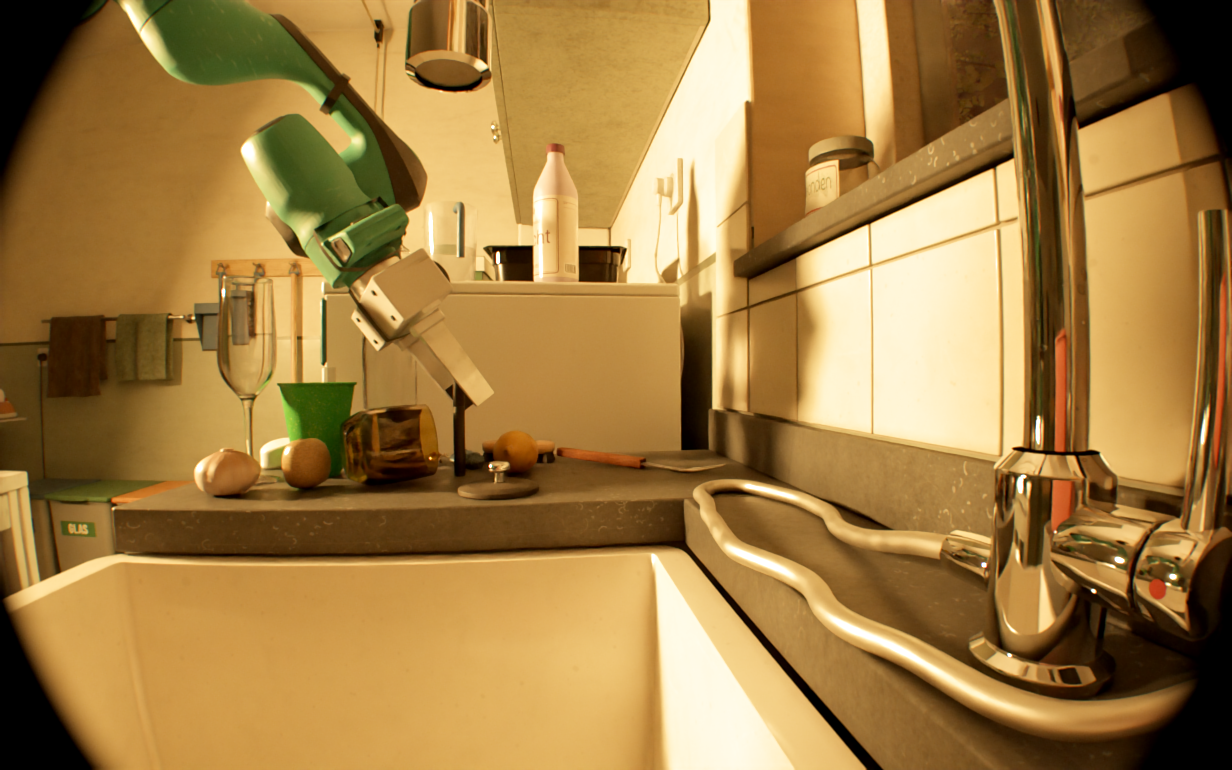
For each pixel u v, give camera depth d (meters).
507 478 0.555
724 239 0.776
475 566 0.458
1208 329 0.129
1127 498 0.211
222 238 2.362
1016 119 0.190
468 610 0.457
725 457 0.742
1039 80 0.180
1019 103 0.187
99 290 2.284
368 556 0.466
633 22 0.839
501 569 0.461
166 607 0.424
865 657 0.212
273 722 0.435
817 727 0.230
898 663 0.198
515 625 0.462
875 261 0.421
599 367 0.833
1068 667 0.171
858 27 0.711
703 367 0.907
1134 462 0.218
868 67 0.693
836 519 0.372
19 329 2.223
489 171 2.516
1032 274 0.188
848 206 0.424
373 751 0.446
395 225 0.519
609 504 0.491
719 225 0.806
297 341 2.415
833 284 0.485
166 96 2.309
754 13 0.691
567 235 0.880
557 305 0.824
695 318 0.952
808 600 0.253
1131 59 0.189
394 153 0.625
